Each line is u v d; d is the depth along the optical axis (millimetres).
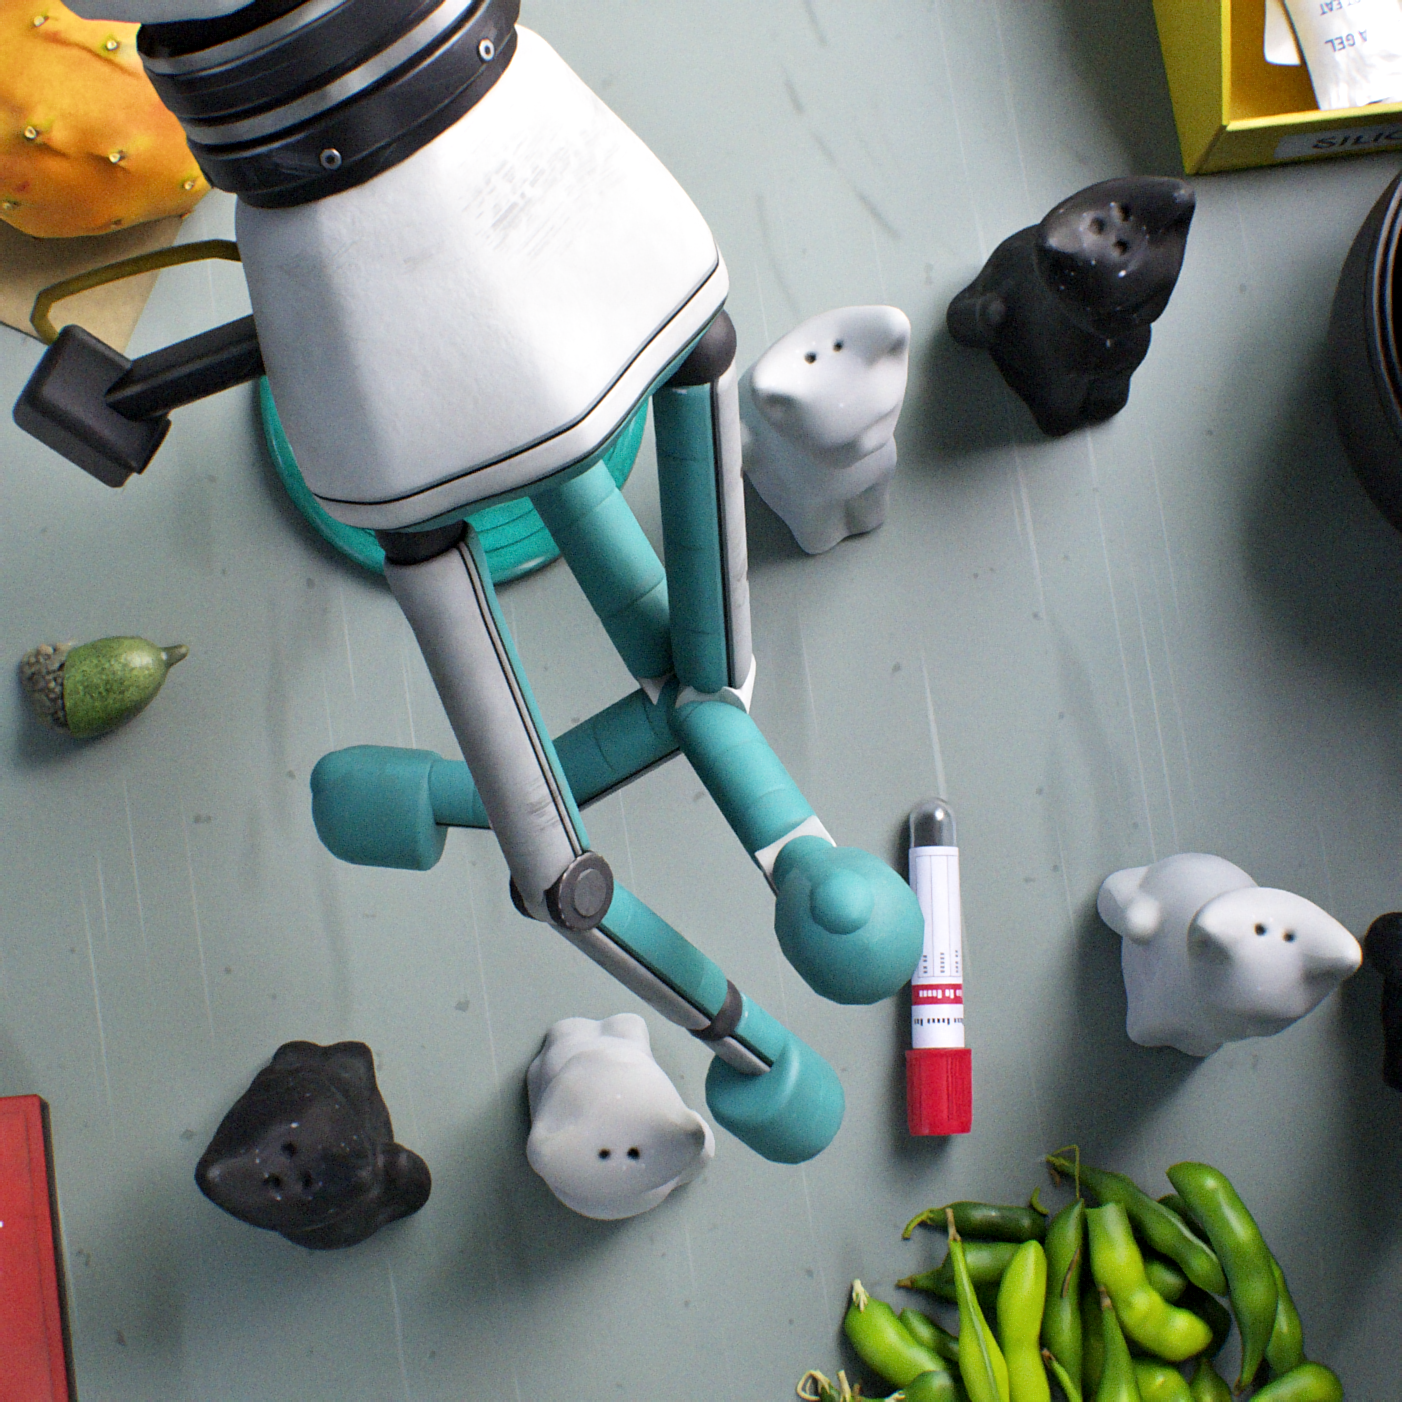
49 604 641
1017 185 661
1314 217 663
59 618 640
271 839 636
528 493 411
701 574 454
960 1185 633
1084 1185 629
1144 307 559
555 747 494
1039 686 647
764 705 644
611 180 406
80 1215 625
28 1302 607
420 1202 613
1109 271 551
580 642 644
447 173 389
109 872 634
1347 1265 634
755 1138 505
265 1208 524
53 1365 606
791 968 637
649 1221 630
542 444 401
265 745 639
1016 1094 636
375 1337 624
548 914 458
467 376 397
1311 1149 637
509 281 395
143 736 638
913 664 646
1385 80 633
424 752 509
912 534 650
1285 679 649
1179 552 652
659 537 648
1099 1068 637
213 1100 629
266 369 424
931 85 663
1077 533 651
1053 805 644
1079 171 662
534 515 639
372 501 411
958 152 661
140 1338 622
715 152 659
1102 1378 612
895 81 662
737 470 445
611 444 411
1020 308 614
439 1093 631
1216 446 655
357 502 413
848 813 642
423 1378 624
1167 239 552
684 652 468
